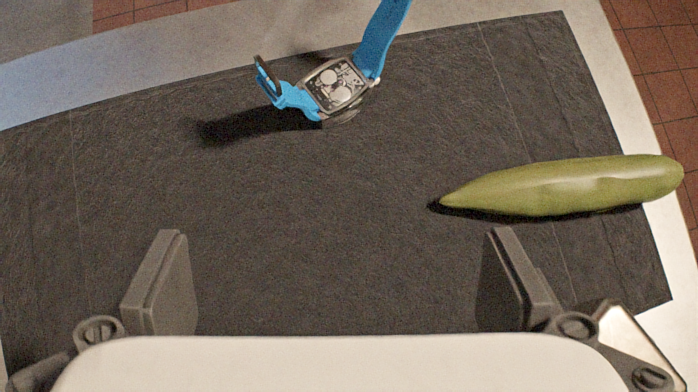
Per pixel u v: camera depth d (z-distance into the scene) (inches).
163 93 15.05
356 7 16.44
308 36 16.03
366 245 14.13
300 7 16.33
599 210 14.31
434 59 15.88
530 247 14.37
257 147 14.73
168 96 15.03
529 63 16.08
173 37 15.78
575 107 15.74
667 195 14.21
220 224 14.05
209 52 15.69
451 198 13.92
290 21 16.16
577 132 15.49
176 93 15.07
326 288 13.74
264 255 13.89
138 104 14.90
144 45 15.65
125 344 3.56
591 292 14.10
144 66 15.44
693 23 61.69
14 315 12.88
